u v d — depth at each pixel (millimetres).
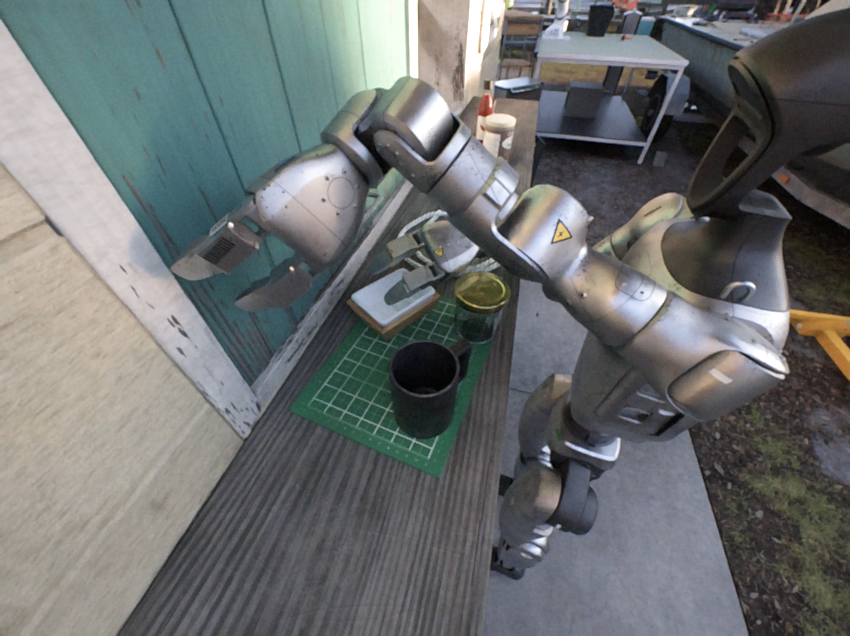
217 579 325
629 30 4513
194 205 306
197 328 324
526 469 1019
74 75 208
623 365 374
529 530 651
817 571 1080
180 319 304
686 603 1023
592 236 2469
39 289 204
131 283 256
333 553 340
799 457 1340
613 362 388
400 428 423
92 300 233
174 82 268
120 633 298
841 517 1191
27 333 202
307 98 434
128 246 249
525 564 864
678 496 1235
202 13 280
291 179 242
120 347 257
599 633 974
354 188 275
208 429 362
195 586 321
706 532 1155
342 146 261
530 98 2922
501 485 1218
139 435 286
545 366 1642
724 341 246
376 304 557
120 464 274
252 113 352
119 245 243
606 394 418
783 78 221
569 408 610
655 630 980
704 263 325
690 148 3780
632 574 1072
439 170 250
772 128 236
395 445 417
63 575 250
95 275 233
